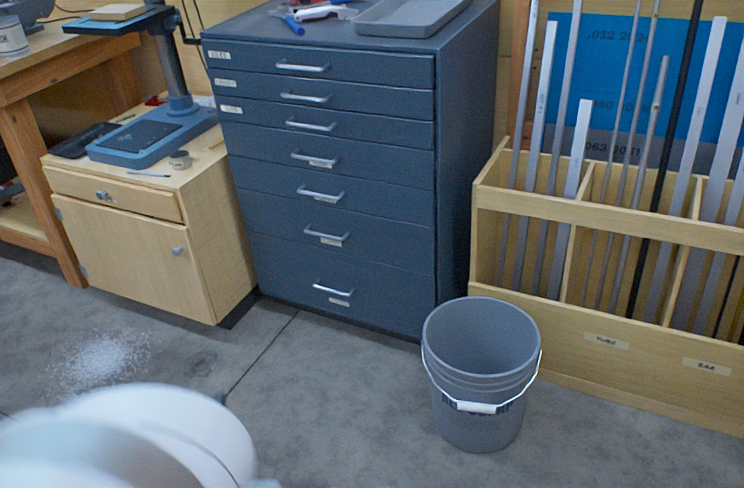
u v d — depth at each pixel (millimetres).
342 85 1434
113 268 2060
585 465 1529
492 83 1707
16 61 1834
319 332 2016
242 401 1801
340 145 1538
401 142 1445
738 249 1280
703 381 1506
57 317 2207
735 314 1511
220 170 1827
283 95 1484
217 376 1893
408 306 1752
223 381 1874
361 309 1860
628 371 1600
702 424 1581
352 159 1545
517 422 1559
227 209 1896
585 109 1516
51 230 2191
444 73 1342
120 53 2213
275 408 1767
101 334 2108
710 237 1295
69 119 2855
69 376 1951
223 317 1996
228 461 171
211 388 1854
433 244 1578
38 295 2329
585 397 1704
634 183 1536
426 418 1691
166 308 2043
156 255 1887
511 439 1588
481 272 1746
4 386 1937
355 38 1405
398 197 1543
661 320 1577
